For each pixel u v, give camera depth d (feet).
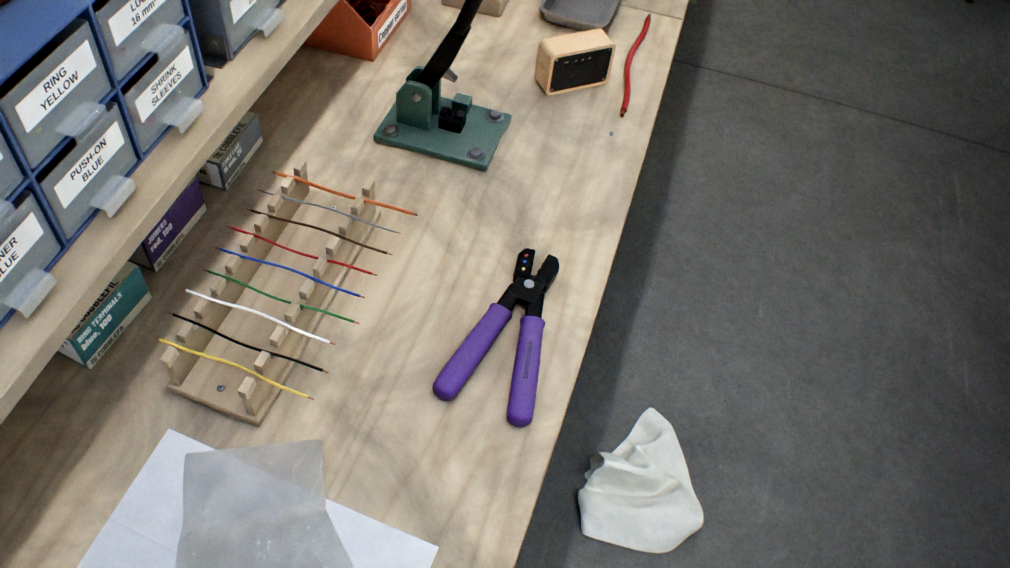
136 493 2.428
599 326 6.363
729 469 5.531
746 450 5.618
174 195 2.364
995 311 6.301
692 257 6.788
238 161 3.280
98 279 2.125
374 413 2.589
